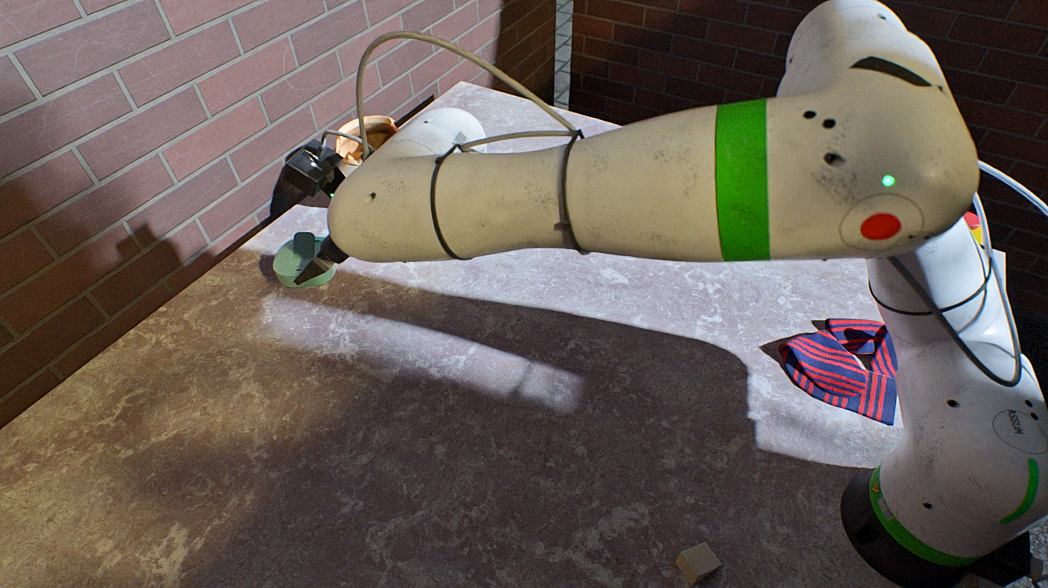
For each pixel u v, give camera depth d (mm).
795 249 408
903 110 364
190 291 1039
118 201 959
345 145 1215
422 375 910
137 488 784
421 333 969
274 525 749
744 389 888
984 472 547
